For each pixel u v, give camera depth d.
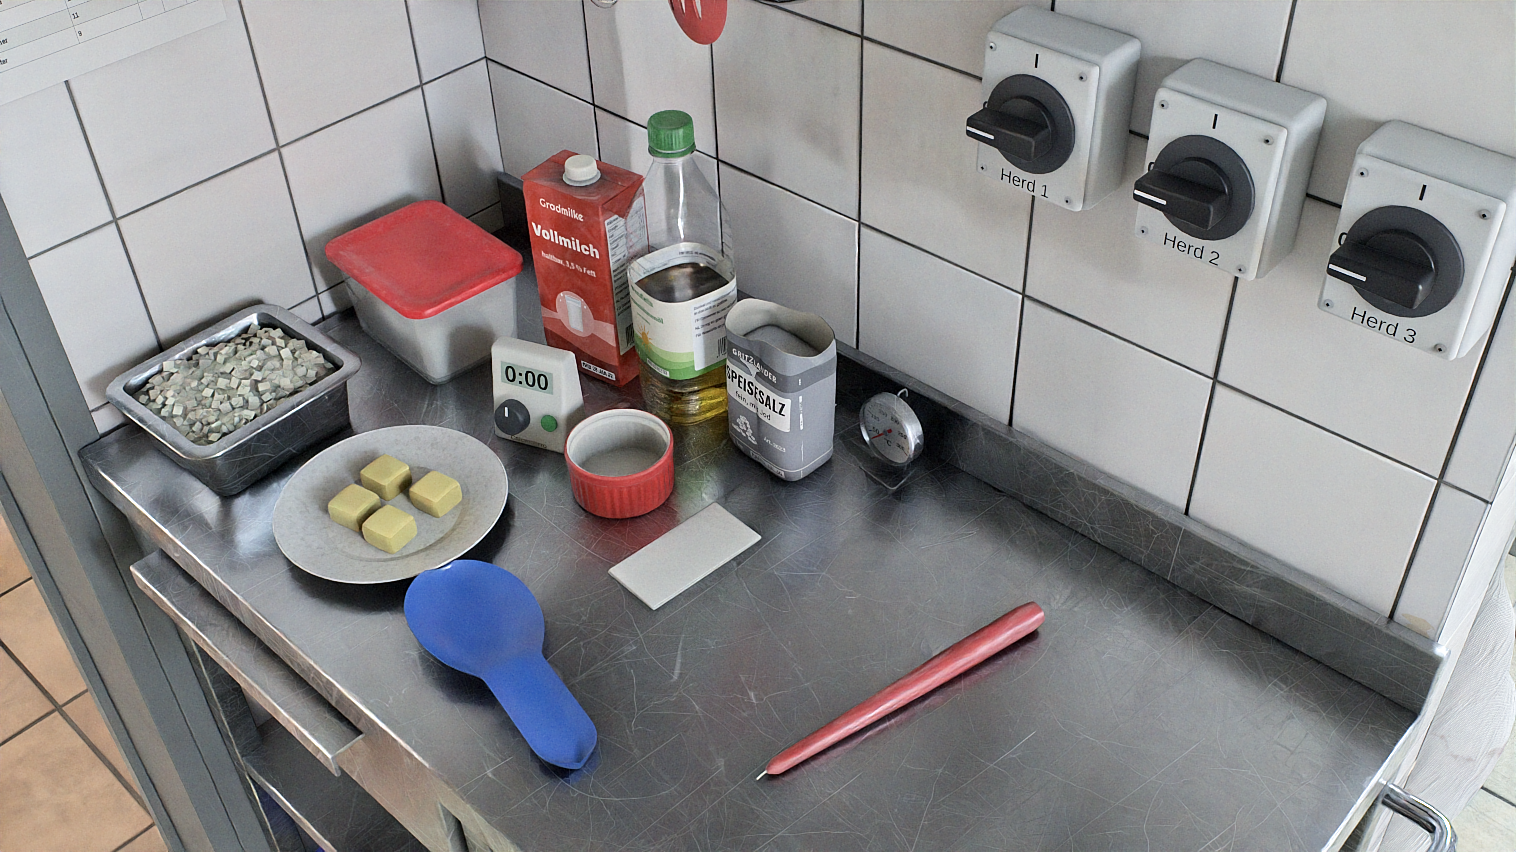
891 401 1.168
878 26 1.058
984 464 1.187
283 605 1.113
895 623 1.081
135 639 1.403
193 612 1.179
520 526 1.175
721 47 1.188
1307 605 1.020
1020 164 0.956
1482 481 0.896
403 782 1.083
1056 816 0.946
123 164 1.200
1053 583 1.108
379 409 1.298
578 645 1.073
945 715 1.013
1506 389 0.855
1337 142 0.853
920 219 1.126
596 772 0.984
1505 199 0.754
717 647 1.068
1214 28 0.872
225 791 1.583
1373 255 0.795
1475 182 0.763
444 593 1.103
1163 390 1.041
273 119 1.289
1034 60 0.910
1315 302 0.917
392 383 1.327
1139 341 1.034
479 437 1.264
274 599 1.119
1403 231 0.789
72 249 1.197
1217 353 0.992
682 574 1.120
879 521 1.167
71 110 1.147
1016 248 1.072
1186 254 0.903
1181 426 1.046
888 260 1.175
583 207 1.202
